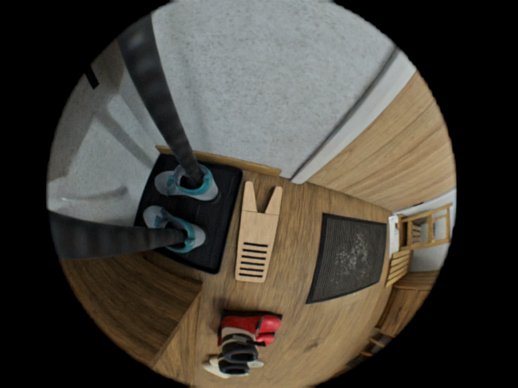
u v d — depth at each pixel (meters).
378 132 0.163
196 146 0.407
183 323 0.130
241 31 0.075
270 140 0.315
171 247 0.230
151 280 0.204
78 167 0.091
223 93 0.200
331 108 0.174
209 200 0.377
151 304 0.122
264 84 0.170
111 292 0.070
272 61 0.123
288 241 0.419
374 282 0.359
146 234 0.109
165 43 0.071
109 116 0.152
